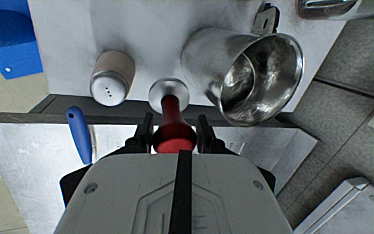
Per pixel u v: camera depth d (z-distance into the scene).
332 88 0.402
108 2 0.210
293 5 0.291
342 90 0.383
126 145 0.114
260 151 0.460
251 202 0.071
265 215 0.067
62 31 0.211
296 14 0.302
